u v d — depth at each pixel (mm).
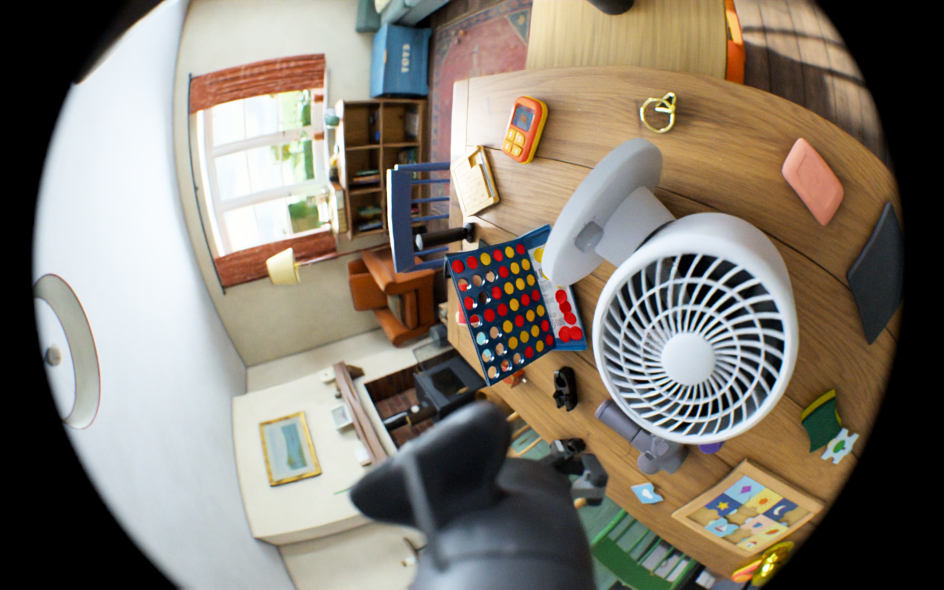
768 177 177
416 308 2582
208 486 682
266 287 2337
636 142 218
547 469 122
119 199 549
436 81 1976
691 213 288
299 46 1571
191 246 1666
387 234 2900
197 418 994
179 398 881
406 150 2357
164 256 1134
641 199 258
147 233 902
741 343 124
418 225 2665
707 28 192
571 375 532
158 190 1045
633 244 260
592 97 361
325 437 1669
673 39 254
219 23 936
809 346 137
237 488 983
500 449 89
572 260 288
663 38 267
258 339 2448
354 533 1215
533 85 448
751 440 201
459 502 83
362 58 1965
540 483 101
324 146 2252
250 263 2099
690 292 197
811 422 93
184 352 1162
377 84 1953
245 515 835
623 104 323
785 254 175
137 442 307
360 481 92
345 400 1872
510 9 1150
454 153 724
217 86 1252
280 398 1888
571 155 433
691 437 160
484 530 65
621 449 448
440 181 924
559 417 607
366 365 2416
